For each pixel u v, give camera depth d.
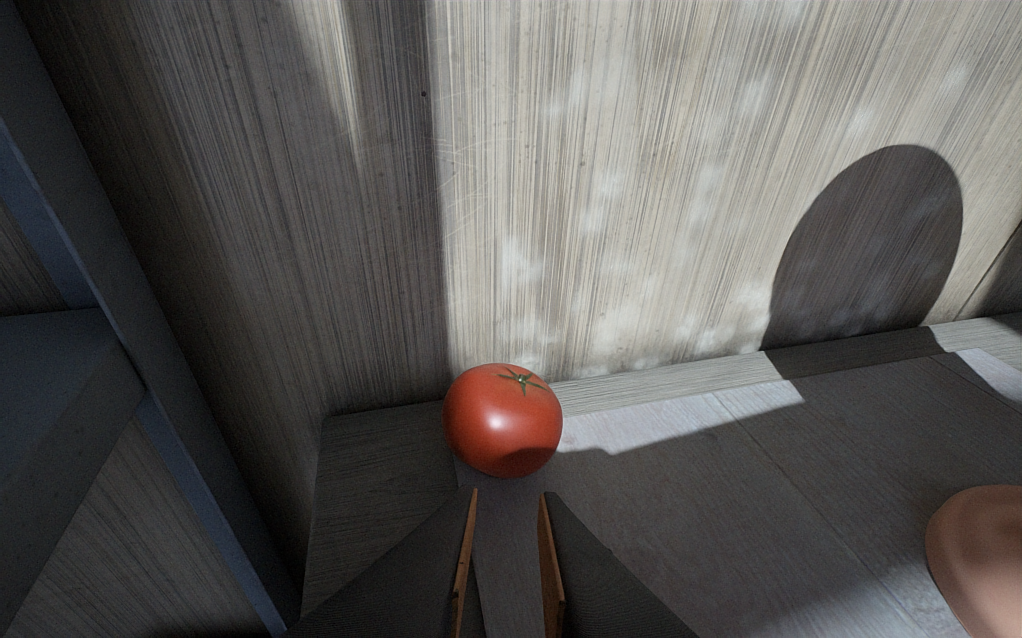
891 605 0.201
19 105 0.152
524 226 0.258
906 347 0.366
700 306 0.325
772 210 0.293
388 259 0.250
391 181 0.227
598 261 0.283
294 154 0.210
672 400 0.305
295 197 0.221
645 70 0.227
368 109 0.207
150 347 0.211
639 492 0.246
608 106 0.232
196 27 0.178
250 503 0.305
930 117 0.282
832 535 0.227
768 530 0.229
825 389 0.316
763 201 0.288
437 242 0.251
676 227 0.283
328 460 0.266
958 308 0.401
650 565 0.214
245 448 0.299
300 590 0.401
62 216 0.165
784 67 0.243
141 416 0.252
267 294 0.245
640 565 0.214
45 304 0.221
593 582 0.089
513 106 0.221
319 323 0.261
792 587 0.206
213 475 0.257
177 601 0.369
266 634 0.427
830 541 0.225
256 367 0.268
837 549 0.221
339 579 0.210
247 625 0.412
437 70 0.205
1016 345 0.370
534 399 0.228
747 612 0.197
